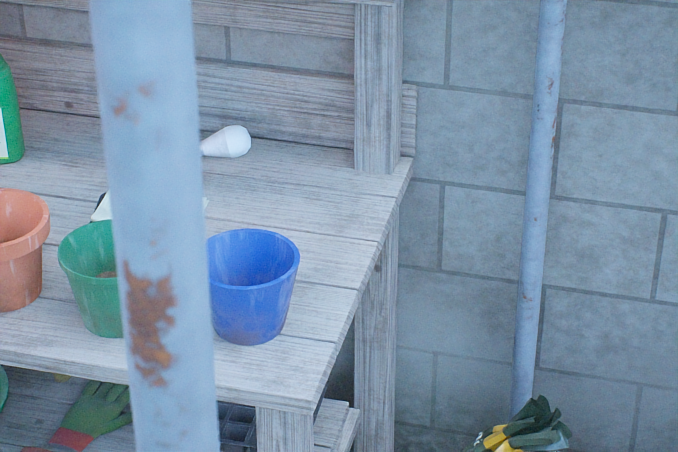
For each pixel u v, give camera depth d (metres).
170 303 0.667
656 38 2.467
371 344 2.862
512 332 2.873
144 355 0.685
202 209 0.656
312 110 2.690
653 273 2.719
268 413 2.195
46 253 2.440
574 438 2.978
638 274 2.728
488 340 2.899
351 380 3.044
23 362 2.234
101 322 2.229
